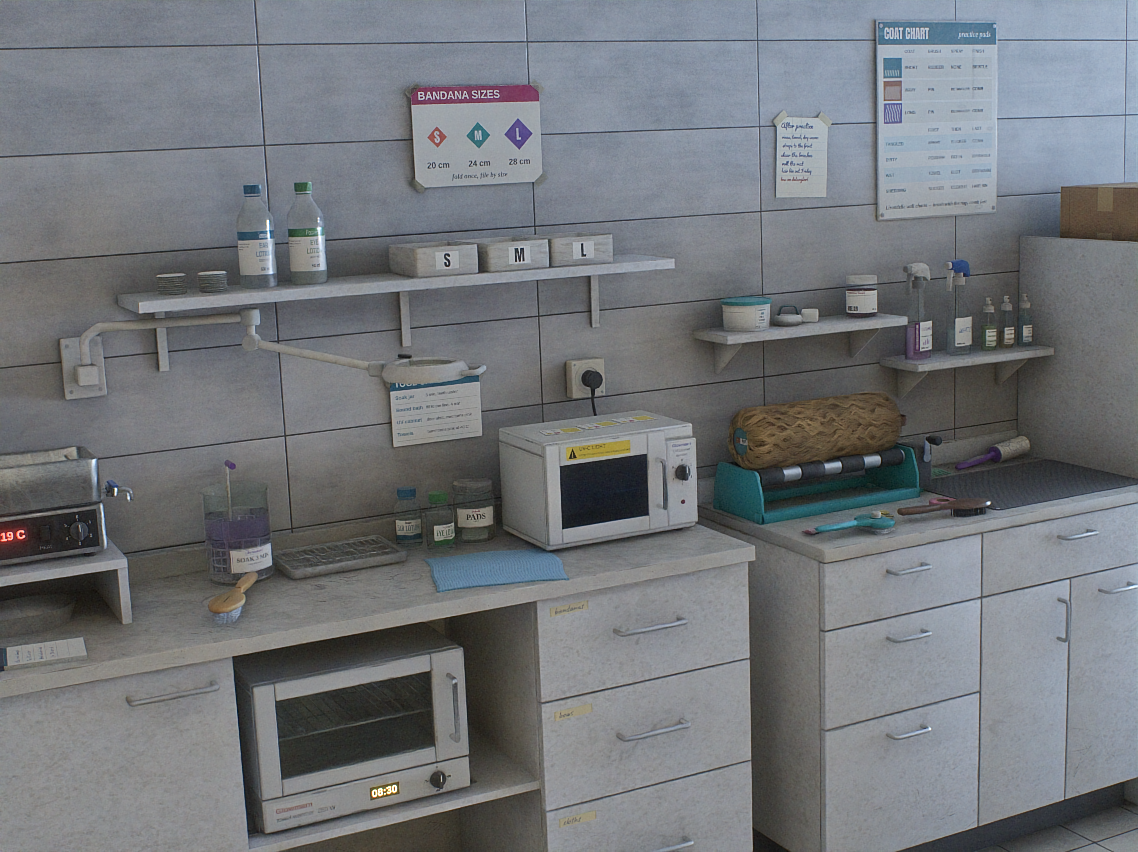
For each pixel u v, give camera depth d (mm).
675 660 3176
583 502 3447
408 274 3139
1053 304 3969
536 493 3197
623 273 3532
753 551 3194
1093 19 4070
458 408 3383
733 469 3560
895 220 3863
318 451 3260
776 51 3635
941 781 3513
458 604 2902
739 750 3284
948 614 3449
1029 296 4044
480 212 3351
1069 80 4061
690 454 3296
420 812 2980
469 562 3147
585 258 3265
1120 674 3733
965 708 3514
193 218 3072
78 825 2658
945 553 3419
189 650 2678
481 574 3056
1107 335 3815
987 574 3486
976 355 3875
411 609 2860
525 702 3110
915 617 3406
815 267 3773
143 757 2694
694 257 3612
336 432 3273
